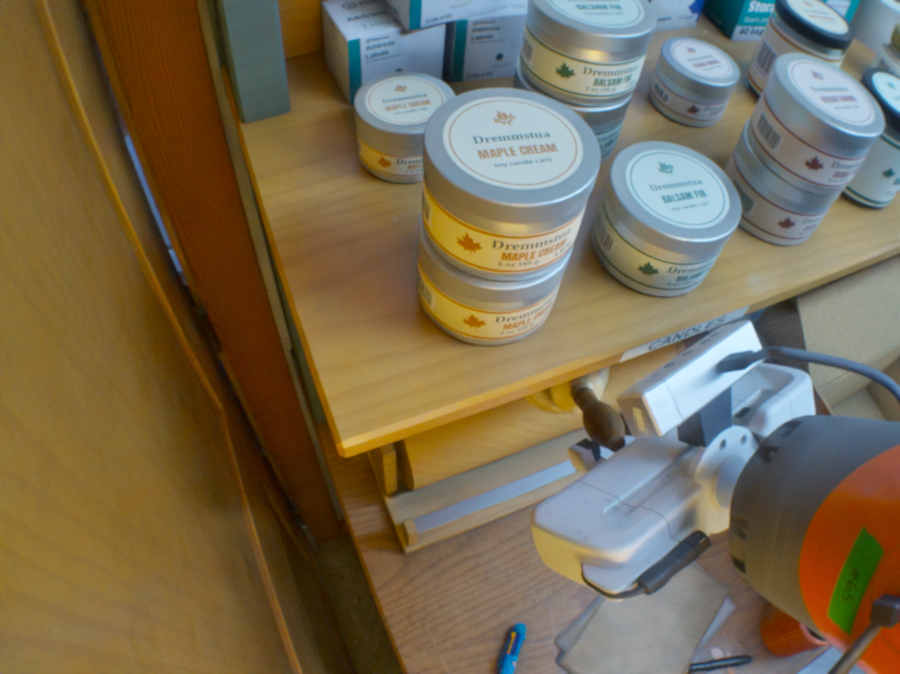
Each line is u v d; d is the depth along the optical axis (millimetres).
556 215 278
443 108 297
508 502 833
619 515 331
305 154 431
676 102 465
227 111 546
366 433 329
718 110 466
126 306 381
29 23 258
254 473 846
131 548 244
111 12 402
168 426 406
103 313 318
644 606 779
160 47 448
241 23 376
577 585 796
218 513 485
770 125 361
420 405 339
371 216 405
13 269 198
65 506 189
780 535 257
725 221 350
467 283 314
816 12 442
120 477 264
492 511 826
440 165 276
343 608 1593
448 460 733
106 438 262
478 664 737
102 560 205
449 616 767
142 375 374
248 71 409
